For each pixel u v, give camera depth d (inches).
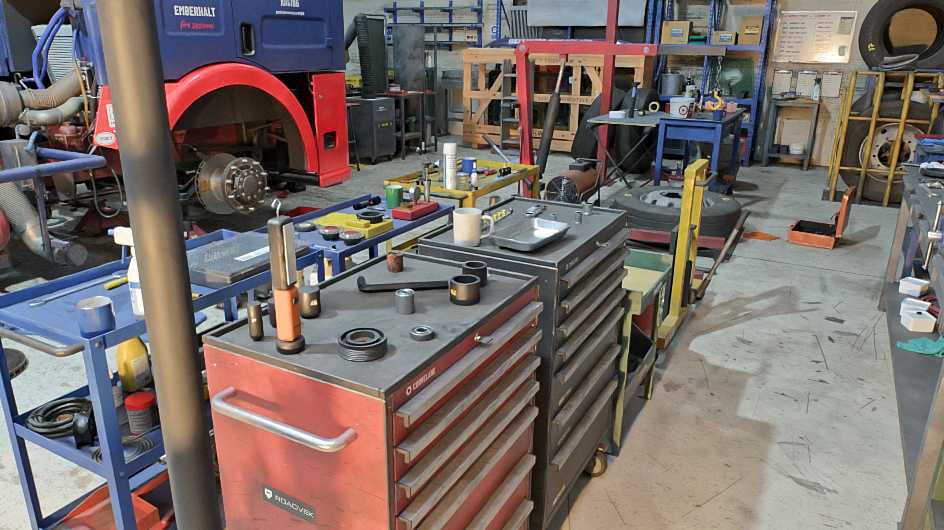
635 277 108.11
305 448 47.87
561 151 384.40
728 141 285.76
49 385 122.31
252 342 50.19
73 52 160.92
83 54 166.07
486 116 434.56
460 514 56.21
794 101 327.95
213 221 231.73
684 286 142.91
